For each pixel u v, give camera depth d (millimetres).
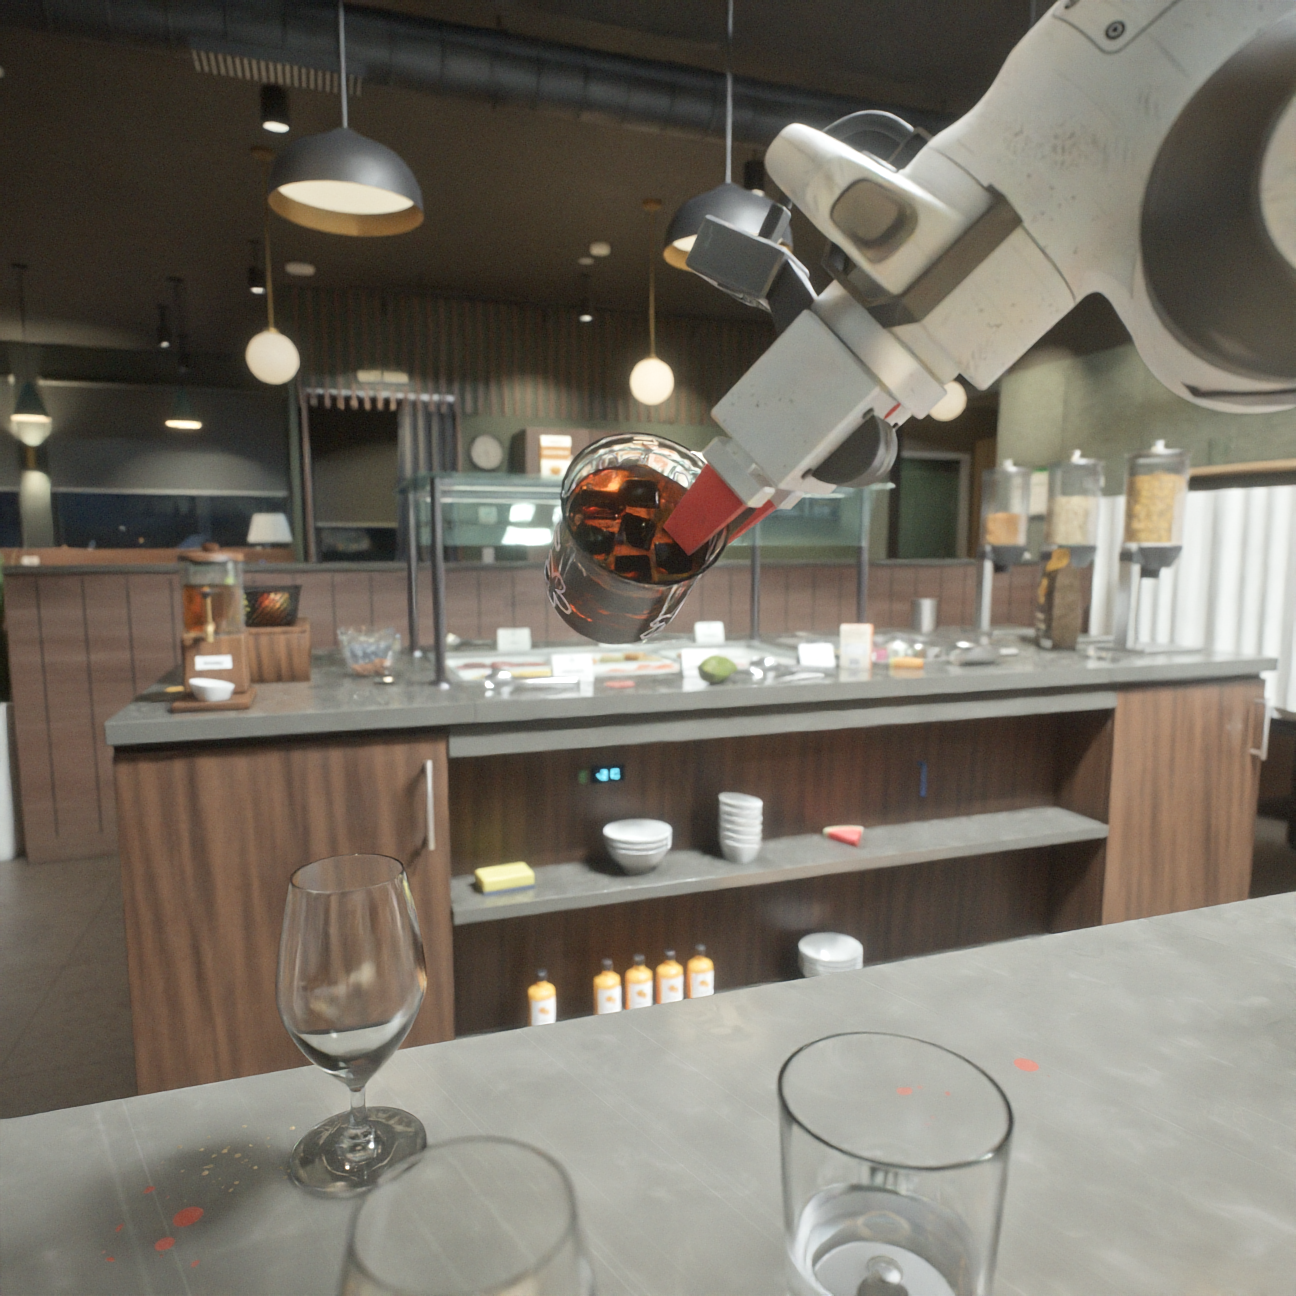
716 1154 446
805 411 368
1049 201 326
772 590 4395
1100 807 2370
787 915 2277
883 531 7737
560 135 3949
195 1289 365
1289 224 230
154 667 3546
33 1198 416
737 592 4335
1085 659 2396
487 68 2975
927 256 335
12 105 3679
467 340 6634
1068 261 336
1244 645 2692
